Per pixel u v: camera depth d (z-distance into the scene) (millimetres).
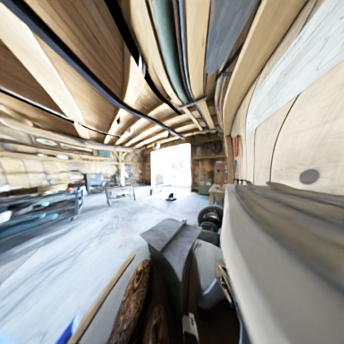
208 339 240
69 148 3627
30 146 3088
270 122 329
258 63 474
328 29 300
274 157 288
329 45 280
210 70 526
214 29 449
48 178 3270
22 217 1566
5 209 1852
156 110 2210
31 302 918
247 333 244
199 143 4685
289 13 413
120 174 5998
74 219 1810
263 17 394
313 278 53
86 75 1350
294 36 398
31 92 2234
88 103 2049
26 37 1383
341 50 258
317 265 54
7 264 1298
